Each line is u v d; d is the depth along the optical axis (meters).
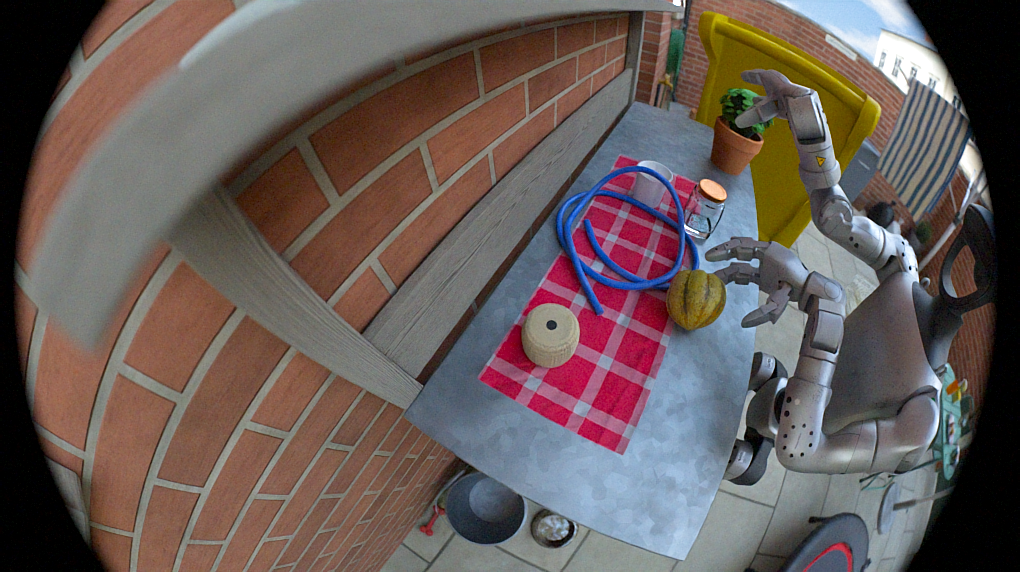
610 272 0.480
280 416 0.235
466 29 0.058
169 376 0.114
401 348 0.344
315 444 0.297
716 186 0.446
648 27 1.202
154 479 0.083
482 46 0.269
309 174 0.186
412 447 0.578
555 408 0.368
